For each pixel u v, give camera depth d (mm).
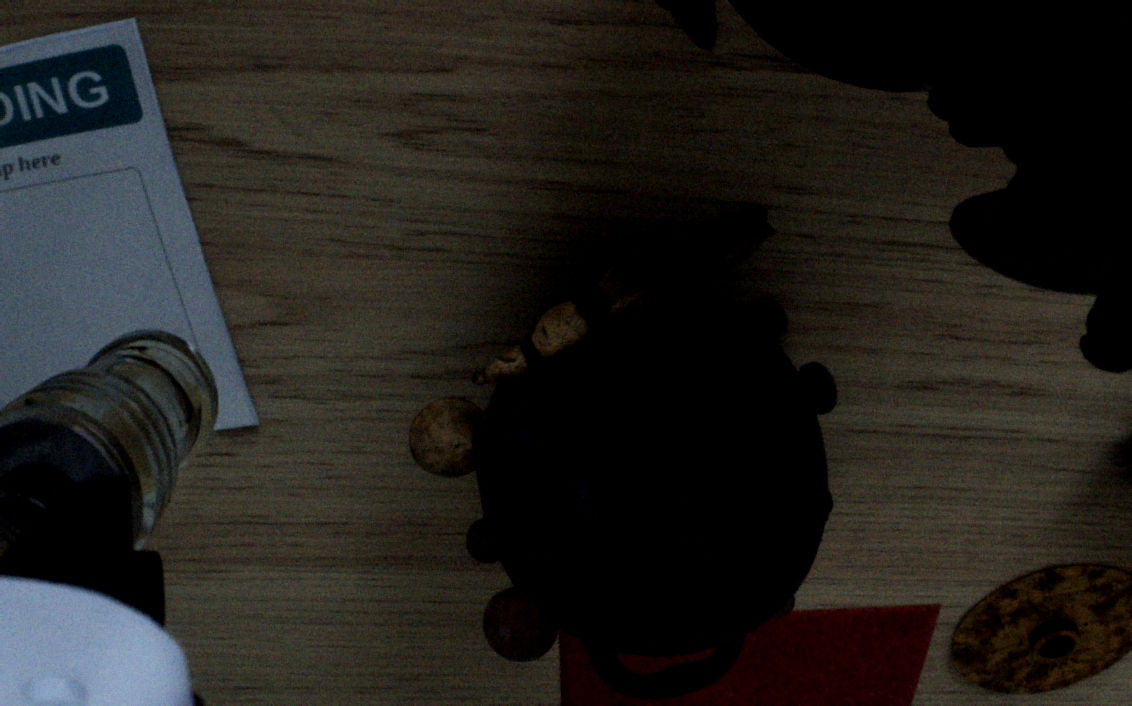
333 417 452
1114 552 569
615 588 372
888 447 503
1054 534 554
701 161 403
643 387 367
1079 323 473
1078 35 189
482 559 407
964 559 557
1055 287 197
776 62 383
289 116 368
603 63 374
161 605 188
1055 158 196
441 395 453
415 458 412
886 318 459
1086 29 188
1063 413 504
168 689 112
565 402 358
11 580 119
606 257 423
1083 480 533
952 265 446
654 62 377
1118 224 191
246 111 364
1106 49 185
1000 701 637
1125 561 574
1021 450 515
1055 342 478
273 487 470
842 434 495
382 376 443
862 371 474
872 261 440
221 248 396
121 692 106
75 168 362
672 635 386
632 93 383
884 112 400
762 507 374
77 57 337
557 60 371
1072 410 504
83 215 374
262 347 425
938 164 417
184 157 371
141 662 112
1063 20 192
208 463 457
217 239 393
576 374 372
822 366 393
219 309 409
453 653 551
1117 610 596
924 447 506
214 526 479
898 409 490
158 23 339
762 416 375
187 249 390
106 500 179
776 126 398
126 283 394
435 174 391
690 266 391
